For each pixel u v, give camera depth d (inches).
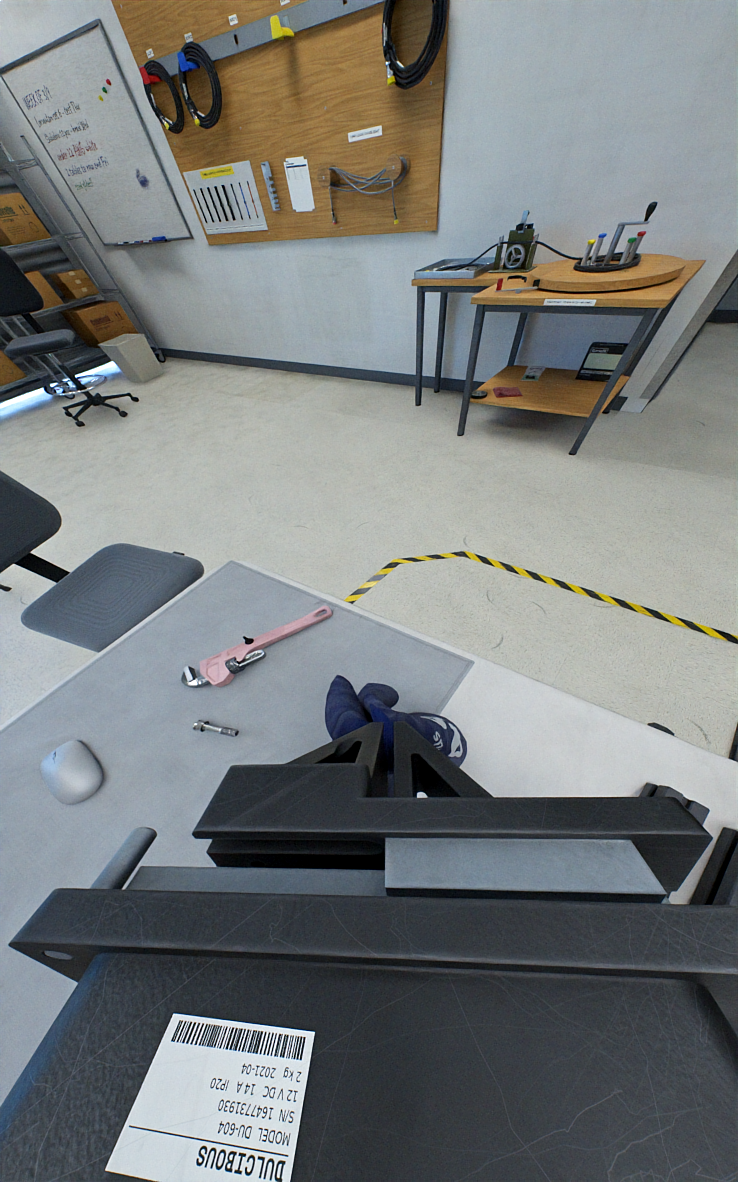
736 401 84.02
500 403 75.81
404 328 94.26
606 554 58.35
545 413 89.47
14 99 90.41
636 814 2.24
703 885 13.15
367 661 20.74
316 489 78.51
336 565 63.01
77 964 2.06
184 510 78.51
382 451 85.84
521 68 52.85
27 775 18.53
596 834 2.16
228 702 19.98
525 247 65.27
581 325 75.89
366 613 22.98
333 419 99.25
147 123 81.66
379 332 98.48
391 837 2.32
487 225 69.36
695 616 49.63
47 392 133.98
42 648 57.80
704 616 49.49
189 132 78.83
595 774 16.01
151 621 24.34
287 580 25.55
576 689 44.87
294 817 2.46
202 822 2.49
